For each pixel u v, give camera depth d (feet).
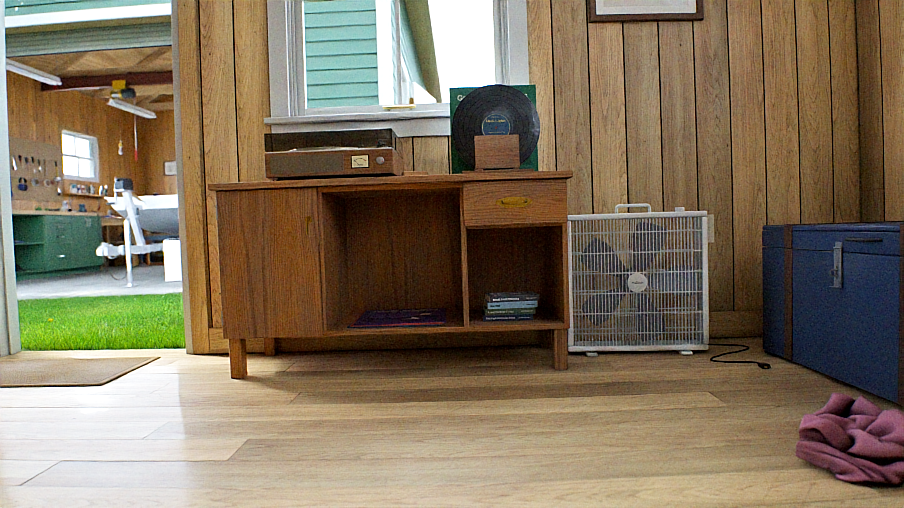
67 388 5.982
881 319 4.638
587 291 7.519
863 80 7.241
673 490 3.313
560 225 6.128
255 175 7.512
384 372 6.379
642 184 7.450
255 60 7.448
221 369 6.719
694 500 3.178
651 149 7.429
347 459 3.972
